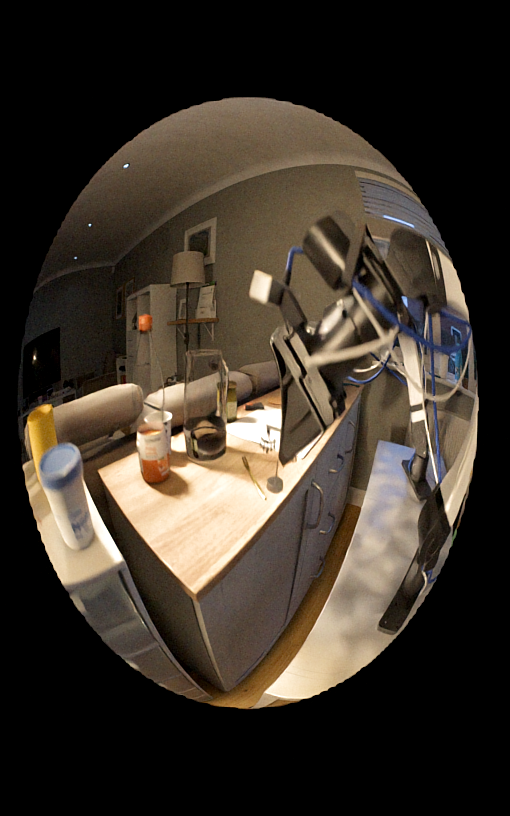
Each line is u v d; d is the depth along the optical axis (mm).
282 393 269
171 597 357
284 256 1770
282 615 727
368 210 1176
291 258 277
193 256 1841
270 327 1969
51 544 139
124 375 3229
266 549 476
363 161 1032
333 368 232
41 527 142
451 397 1057
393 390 1419
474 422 128
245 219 1914
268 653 733
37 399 2501
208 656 356
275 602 610
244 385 1051
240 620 428
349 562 340
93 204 1371
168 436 596
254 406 943
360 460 1655
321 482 761
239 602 410
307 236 217
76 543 171
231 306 2179
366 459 1622
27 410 2055
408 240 144
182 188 1975
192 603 303
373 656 123
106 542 209
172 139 1011
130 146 750
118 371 3160
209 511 425
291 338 242
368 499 493
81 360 3584
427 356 1321
